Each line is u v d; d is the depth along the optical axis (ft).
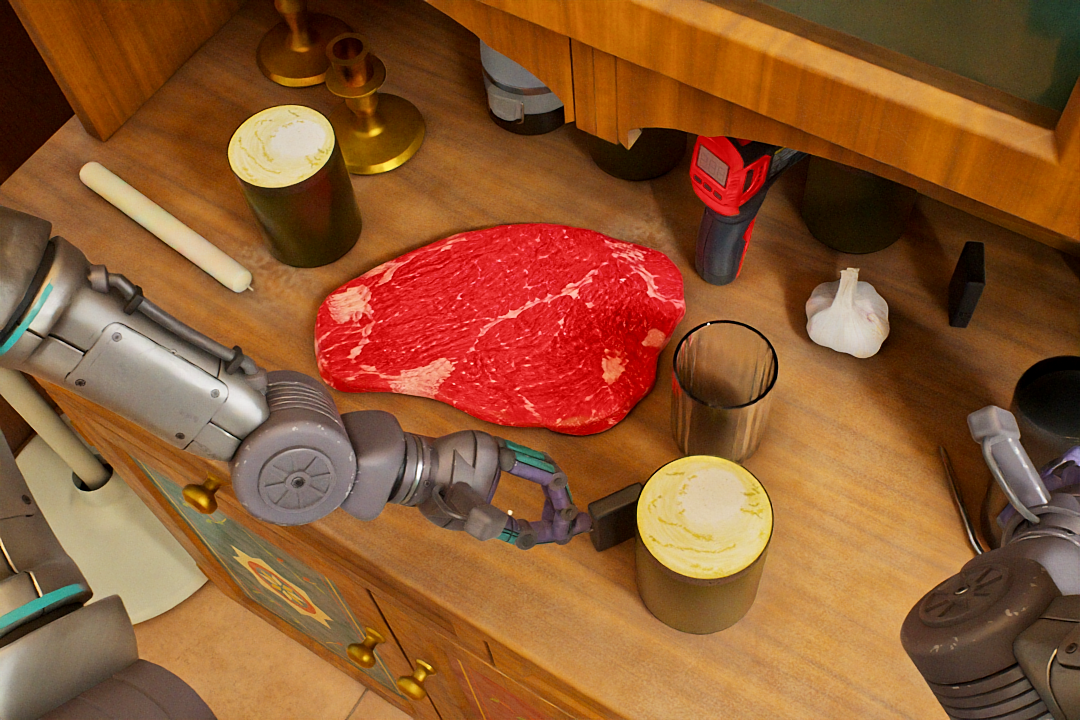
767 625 2.532
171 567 5.728
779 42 1.546
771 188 3.113
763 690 2.464
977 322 2.862
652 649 2.526
